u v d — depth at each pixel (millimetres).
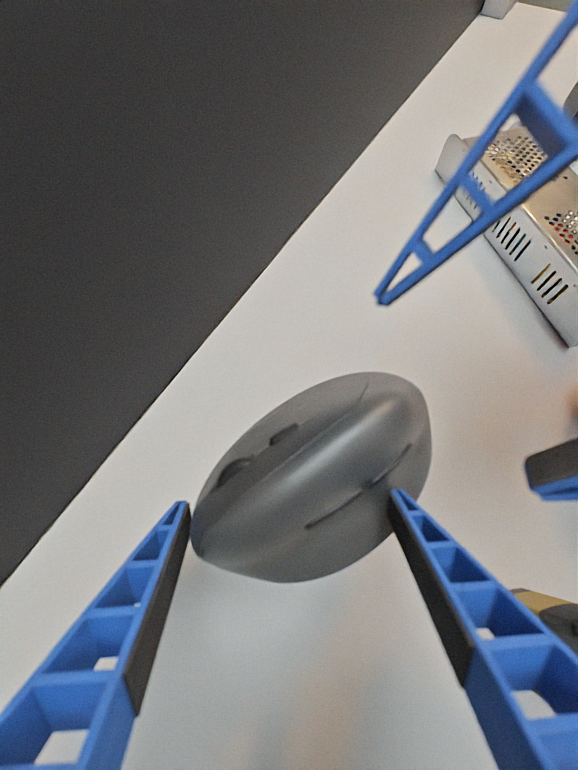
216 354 252
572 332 243
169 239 176
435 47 400
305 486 87
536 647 74
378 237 302
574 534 196
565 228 247
